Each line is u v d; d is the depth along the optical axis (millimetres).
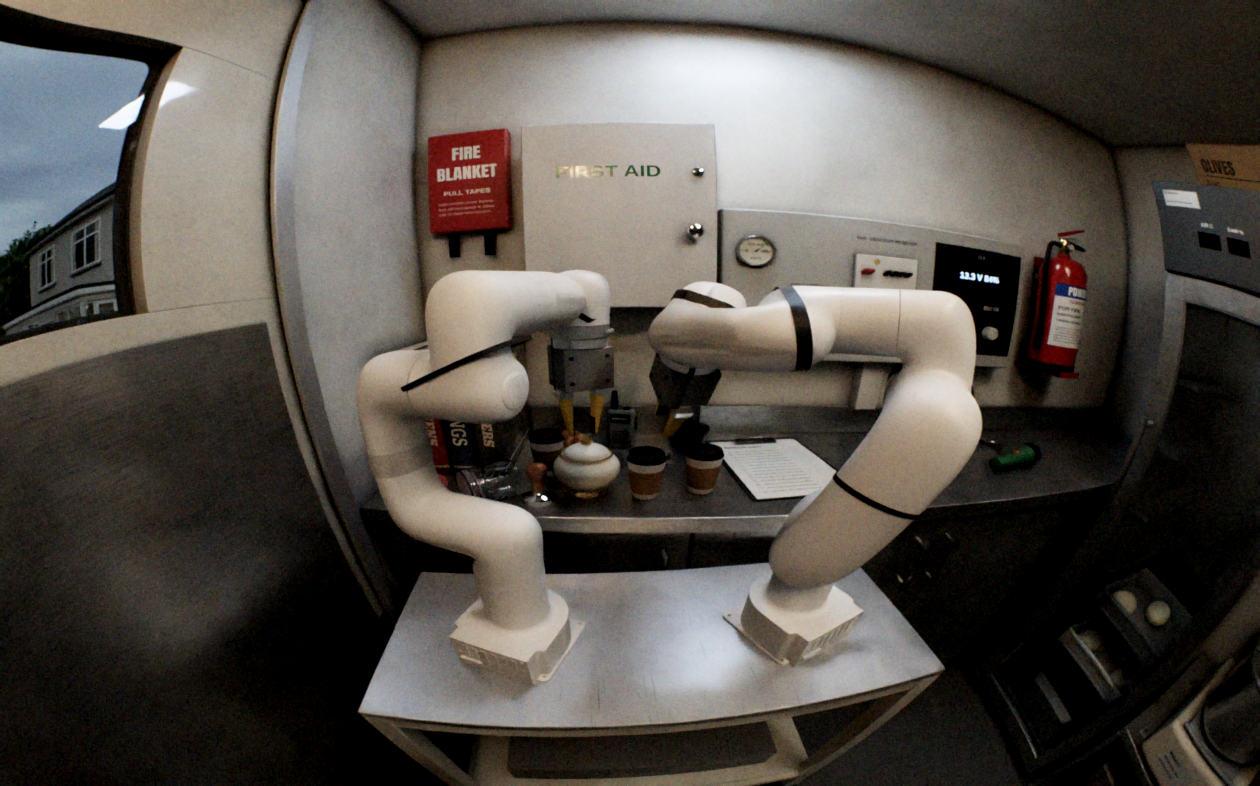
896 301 327
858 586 606
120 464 289
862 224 789
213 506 408
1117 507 572
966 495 694
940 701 848
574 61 734
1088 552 630
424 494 461
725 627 549
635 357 1031
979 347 875
